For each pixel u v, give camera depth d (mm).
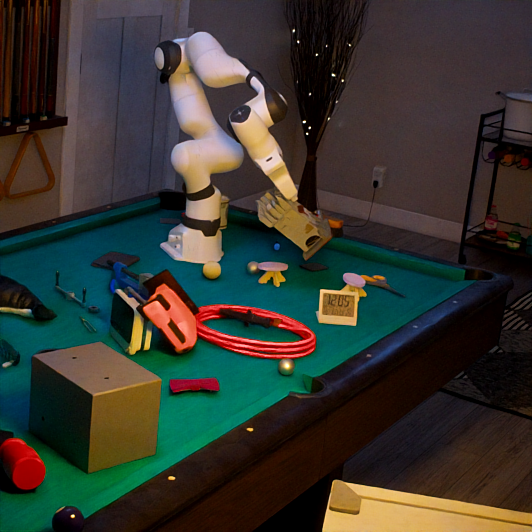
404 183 7192
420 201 7160
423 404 4716
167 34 6069
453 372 3517
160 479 2285
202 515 2353
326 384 2803
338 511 2095
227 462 2393
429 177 7096
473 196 6973
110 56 5724
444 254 6803
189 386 2766
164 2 5980
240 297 3471
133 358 2950
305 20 7144
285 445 2613
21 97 5176
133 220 4139
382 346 3091
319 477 2825
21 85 5215
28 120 5178
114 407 2352
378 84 7146
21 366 2834
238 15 6603
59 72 5413
